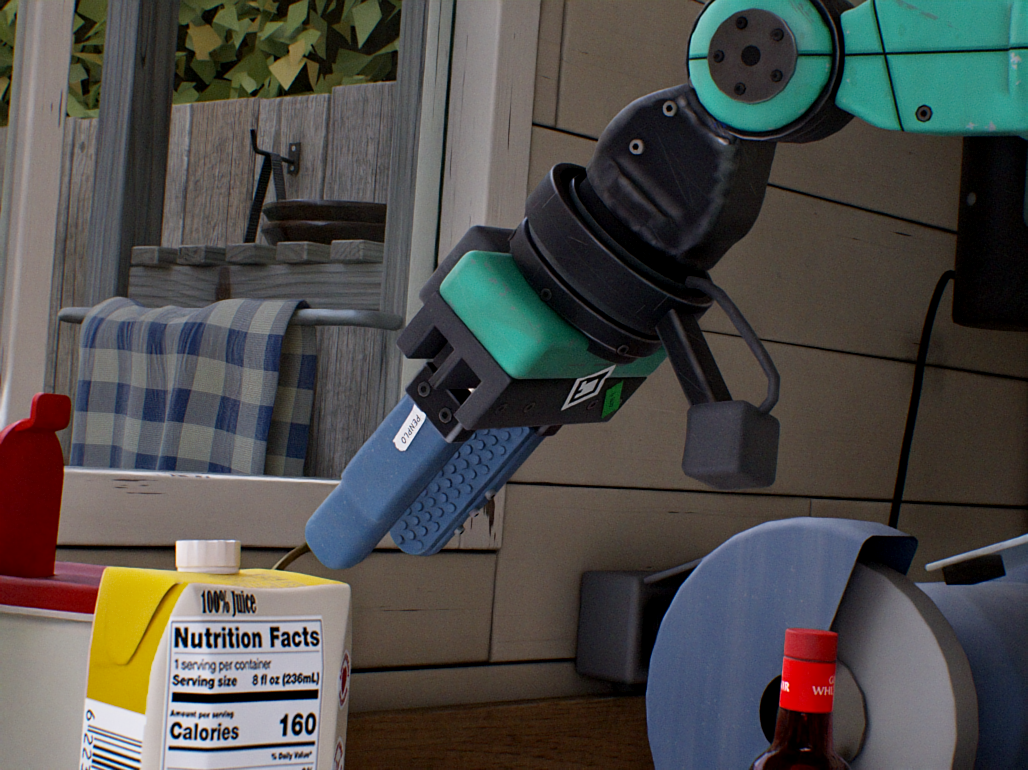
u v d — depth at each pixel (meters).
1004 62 0.451
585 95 1.296
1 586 0.711
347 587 0.618
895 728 0.844
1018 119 0.451
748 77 0.474
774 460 0.487
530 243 0.508
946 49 0.457
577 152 1.292
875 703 0.852
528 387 0.504
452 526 0.572
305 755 0.601
